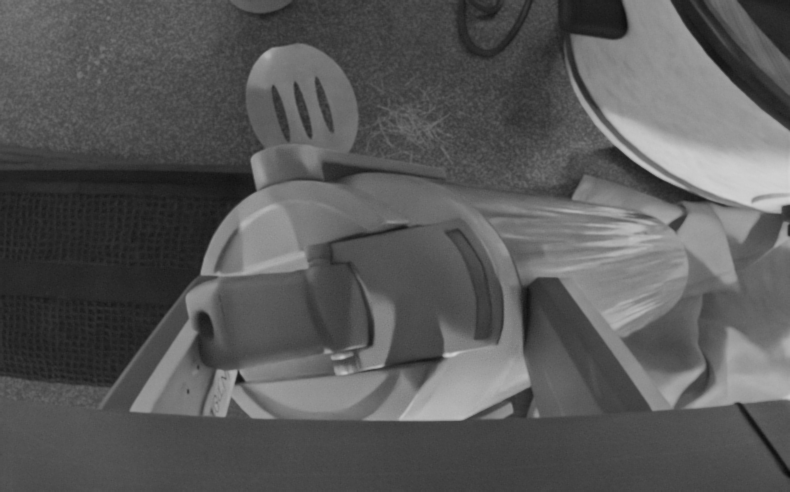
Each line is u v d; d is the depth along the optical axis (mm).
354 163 141
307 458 52
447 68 385
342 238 114
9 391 345
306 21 380
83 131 362
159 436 53
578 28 276
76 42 365
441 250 111
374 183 128
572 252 150
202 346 92
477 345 107
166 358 84
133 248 336
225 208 342
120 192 337
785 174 278
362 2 384
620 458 52
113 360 330
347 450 53
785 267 396
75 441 51
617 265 176
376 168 148
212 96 371
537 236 138
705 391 310
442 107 383
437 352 108
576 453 53
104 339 330
